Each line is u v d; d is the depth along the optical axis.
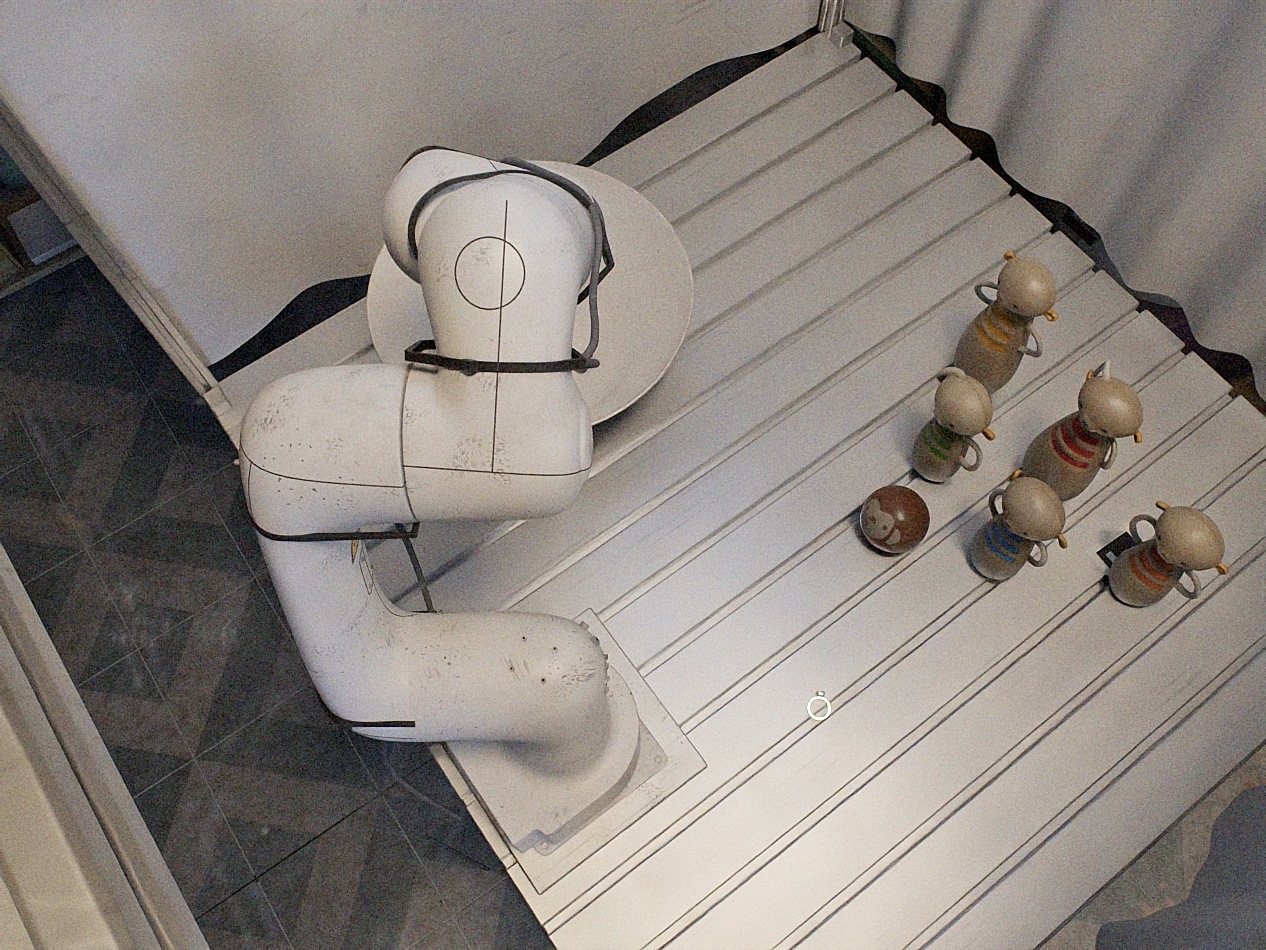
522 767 0.811
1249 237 0.953
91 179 0.816
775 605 0.953
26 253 1.943
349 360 1.070
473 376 0.487
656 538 0.981
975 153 2.095
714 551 0.975
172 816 1.666
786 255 1.109
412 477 0.500
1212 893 0.813
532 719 0.642
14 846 0.099
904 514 0.922
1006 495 0.857
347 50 0.882
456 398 0.494
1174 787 0.884
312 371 0.521
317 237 1.038
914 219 1.126
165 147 0.847
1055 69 1.012
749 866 0.874
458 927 1.595
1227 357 1.696
